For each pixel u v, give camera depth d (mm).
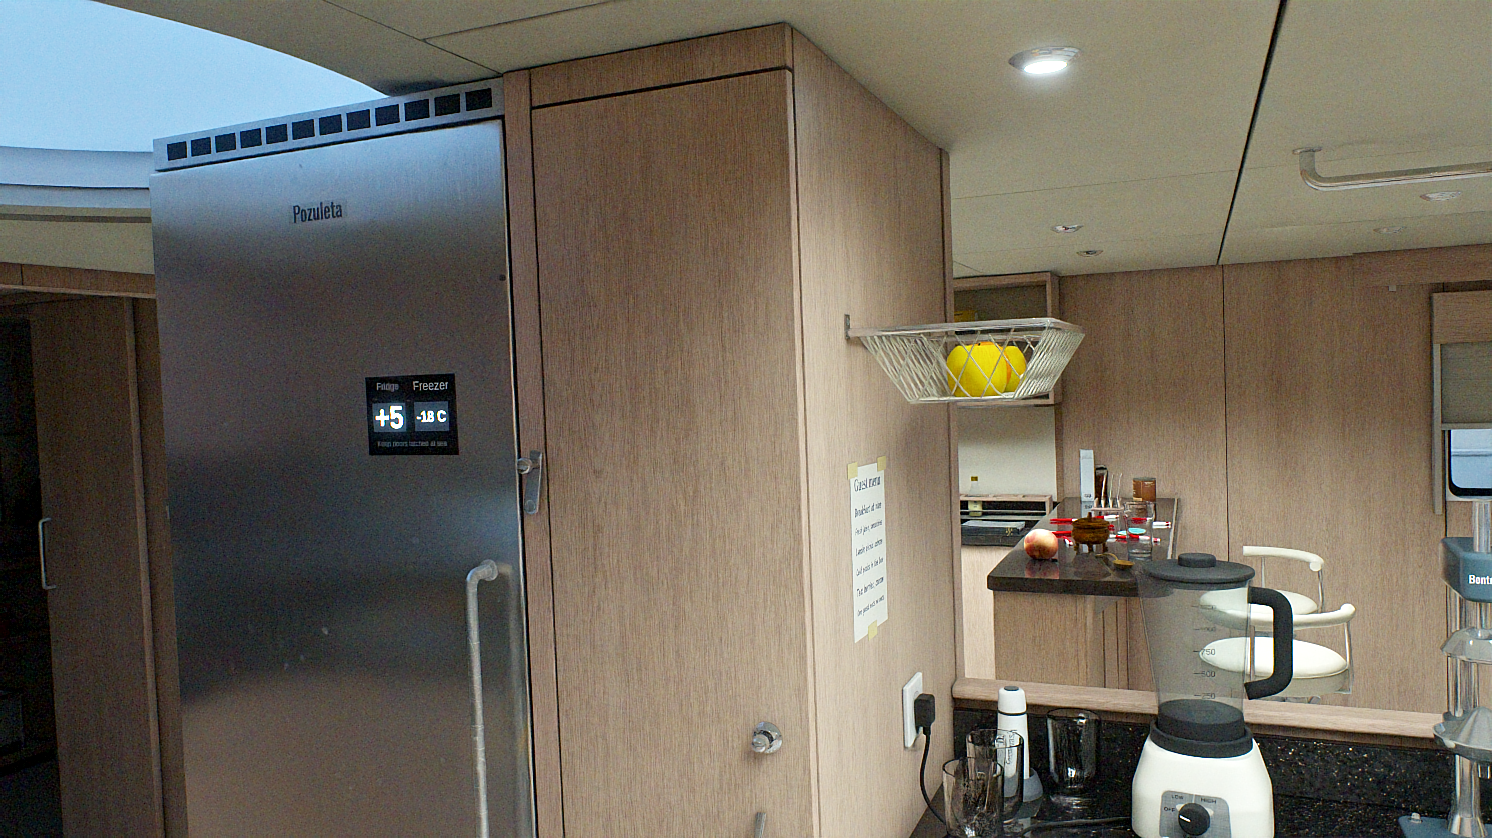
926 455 1620
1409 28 1199
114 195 2066
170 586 3304
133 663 3334
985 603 4010
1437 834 1378
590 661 1223
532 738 1267
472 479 1276
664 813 1195
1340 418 3985
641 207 1166
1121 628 4010
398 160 1295
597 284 1193
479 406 1266
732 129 1119
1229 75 1369
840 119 1252
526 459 1204
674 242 1152
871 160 1371
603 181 1183
